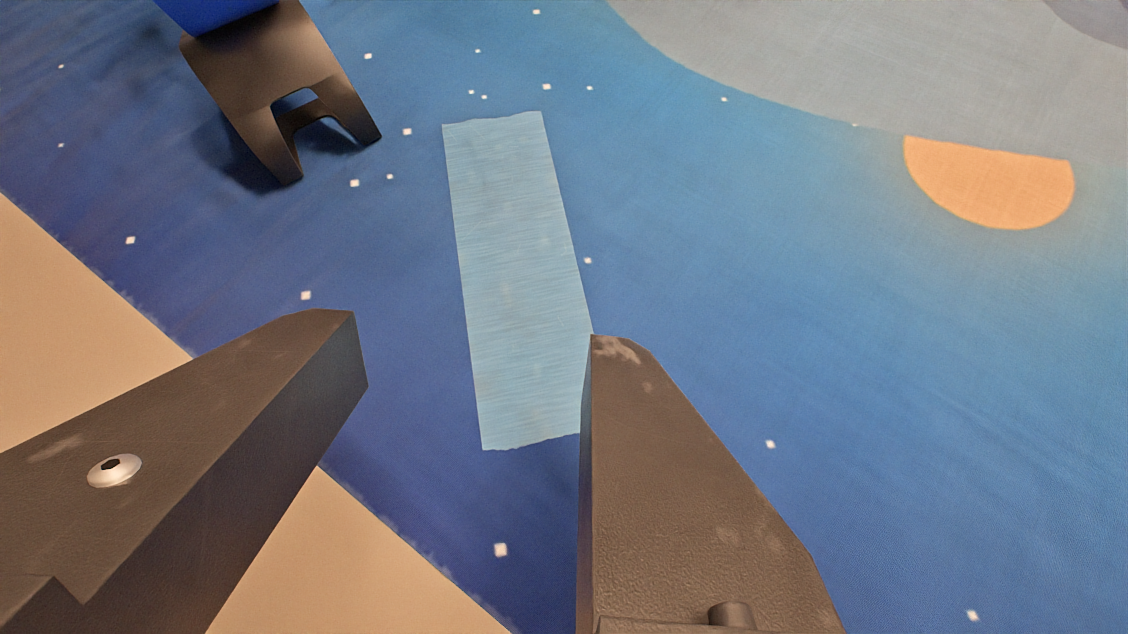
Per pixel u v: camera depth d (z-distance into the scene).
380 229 0.191
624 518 0.069
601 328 0.172
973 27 0.227
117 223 0.196
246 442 0.077
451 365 0.168
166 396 0.081
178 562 0.065
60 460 0.068
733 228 0.187
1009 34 0.225
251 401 0.082
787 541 0.069
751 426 0.157
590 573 0.064
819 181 0.194
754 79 0.218
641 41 0.229
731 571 0.064
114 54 0.236
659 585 0.061
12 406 0.167
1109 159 0.195
